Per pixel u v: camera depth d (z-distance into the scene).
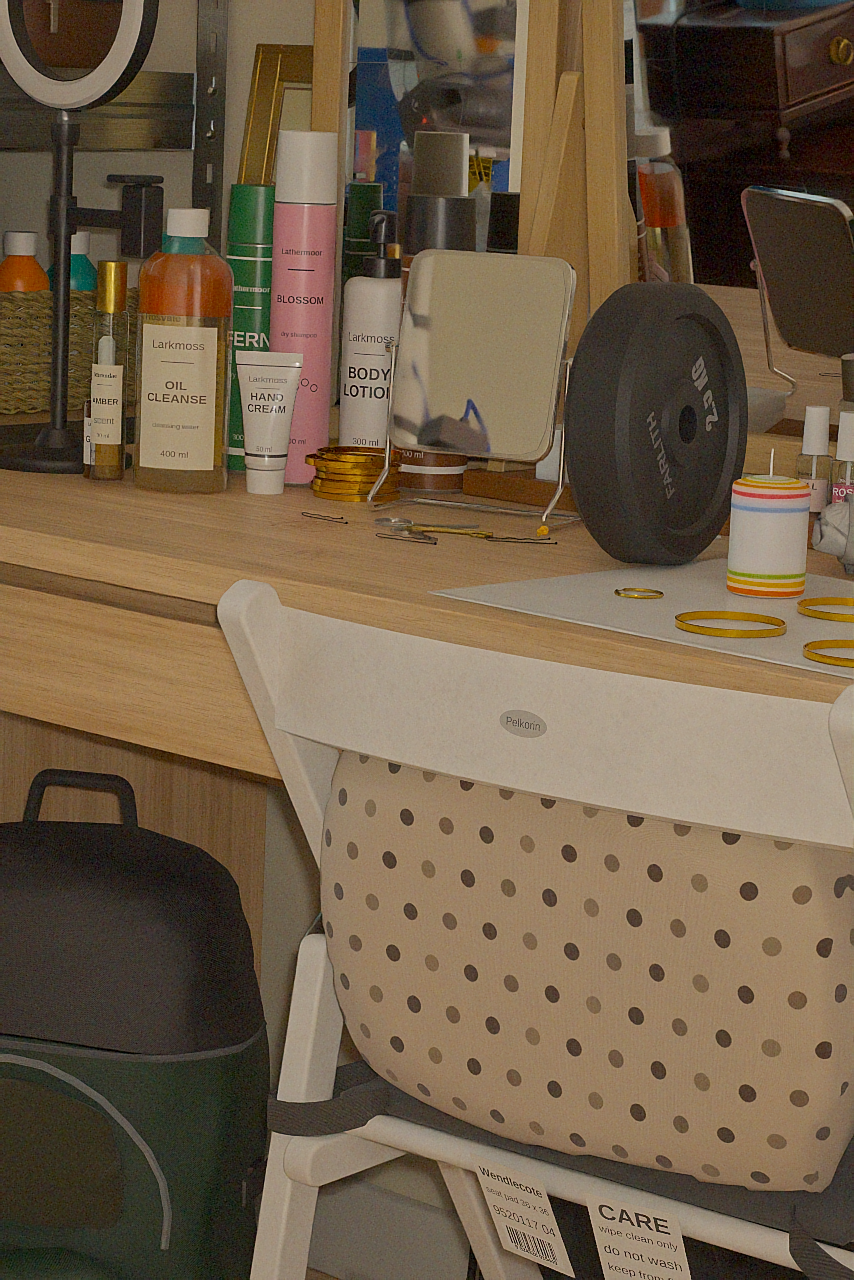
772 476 2.070
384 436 2.554
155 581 2.150
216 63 2.851
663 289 2.138
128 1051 2.370
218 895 2.415
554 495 2.341
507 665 1.777
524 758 1.777
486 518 2.396
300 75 2.761
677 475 2.170
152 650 2.176
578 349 2.121
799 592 2.070
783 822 1.693
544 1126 1.847
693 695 1.710
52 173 3.060
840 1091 1.742
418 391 2.385
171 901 2.390
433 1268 2.840
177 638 2.158
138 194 2.498
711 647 1.873
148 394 2.450
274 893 2.952
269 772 2.111
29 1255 2.365
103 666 2.211
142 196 2.496
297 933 2.937
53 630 2.243
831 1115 1.753
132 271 2.998
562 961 1.809
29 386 2.820
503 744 1.785
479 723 1.795
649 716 1.726
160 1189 2.380
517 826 1.806
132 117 2.791
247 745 2.123
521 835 1.806
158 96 2.808
